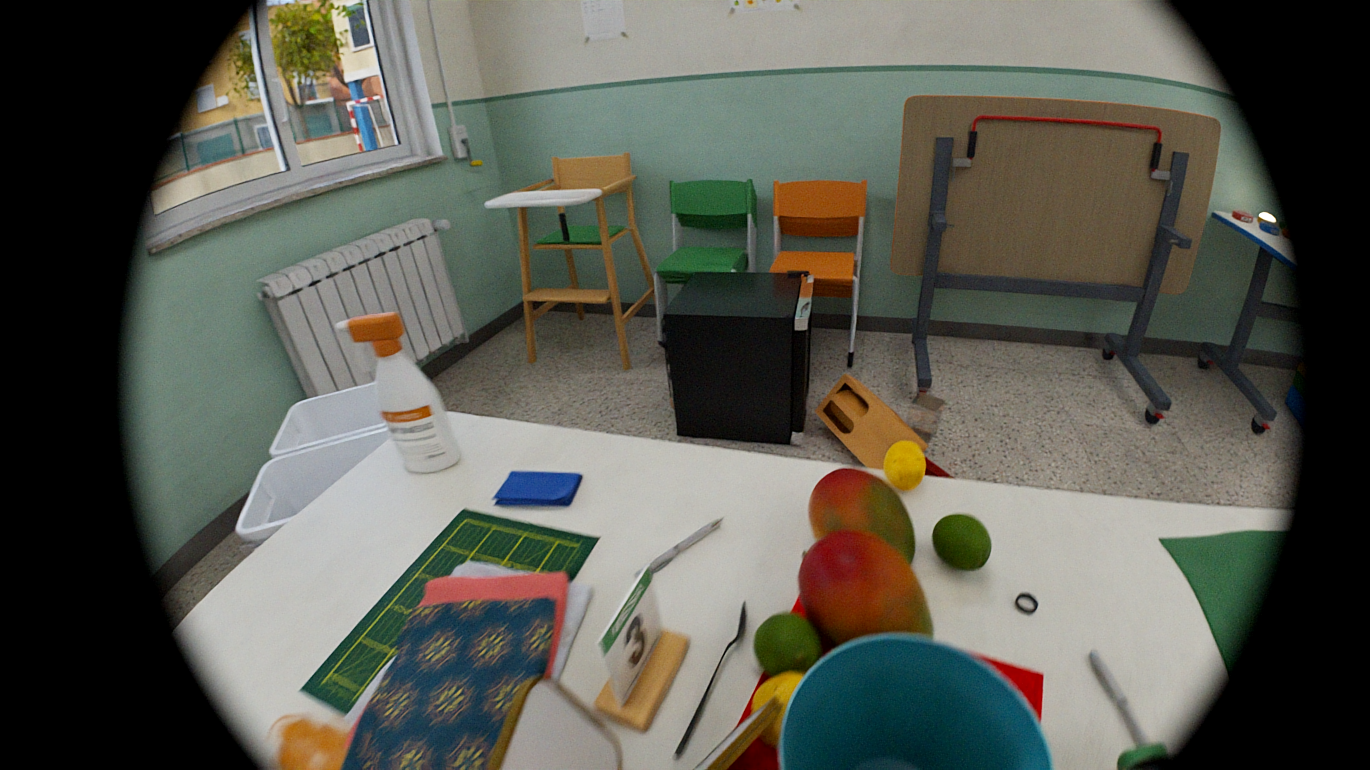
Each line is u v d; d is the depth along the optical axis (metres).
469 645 0.505
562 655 0.513
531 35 2.352
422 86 2.216
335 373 1.836
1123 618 0.503
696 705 0.472
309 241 1.791
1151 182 1.716
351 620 0.562
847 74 2.089
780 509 0.692
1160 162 1.675
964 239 2.025
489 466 0.810
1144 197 1.748
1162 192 1.718
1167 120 1.602
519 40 2.379
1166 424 1.788
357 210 1.974
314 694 0.475
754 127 2.305
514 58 2.431
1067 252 1.927
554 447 0.844
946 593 0.559
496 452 0.841
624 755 0.434
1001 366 2.240
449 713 0.442
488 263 2.779
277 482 1.074
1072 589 0.544
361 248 1.897
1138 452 1.669
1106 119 1.674
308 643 0.533
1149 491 1.504
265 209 1.581
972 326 2.460
